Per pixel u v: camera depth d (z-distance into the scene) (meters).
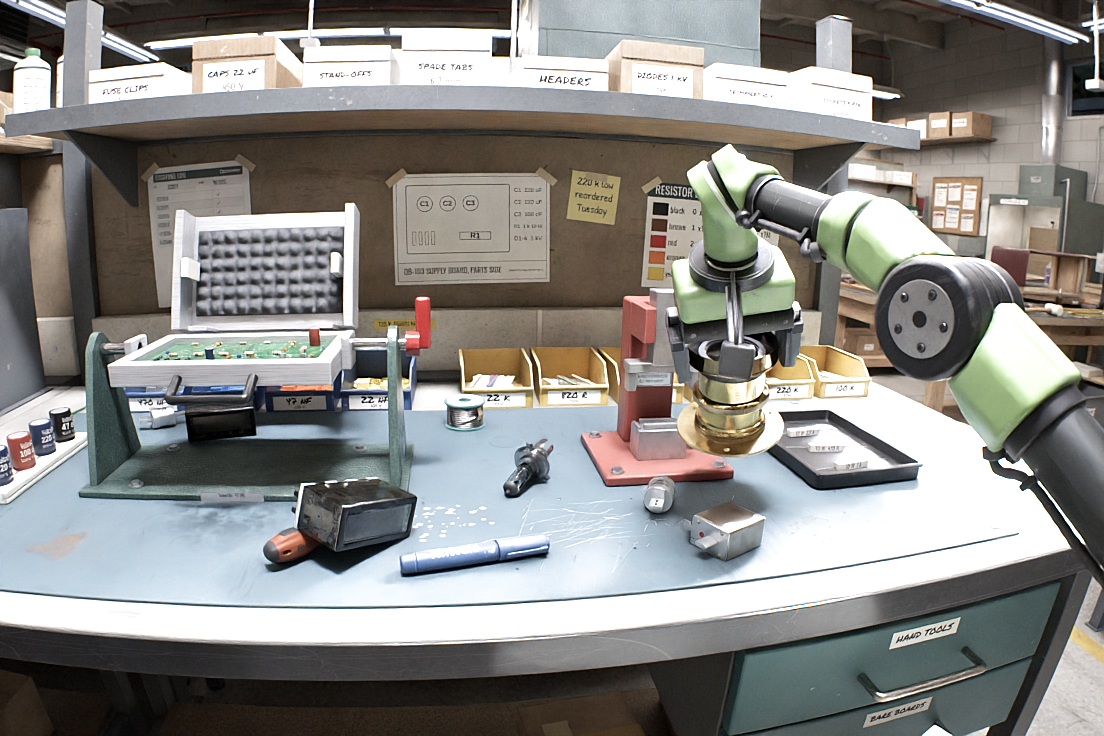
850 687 0.557
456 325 1.136
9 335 0.858
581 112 0.832
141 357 0.603
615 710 1.075
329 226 0.778
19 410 0.848
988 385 0.263
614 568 0.525
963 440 0.828
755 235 0.473
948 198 6.608
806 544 0.558
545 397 0.971
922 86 6.837
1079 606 0.625
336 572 0.501
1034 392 0.245
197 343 0.687
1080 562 0.527
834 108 0.933
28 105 1.069
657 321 0.697
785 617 0.467
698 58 0.867
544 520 0.609
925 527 0.578
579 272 1.184
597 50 1.302
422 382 1.090
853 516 0.609
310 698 1.447
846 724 0.572
